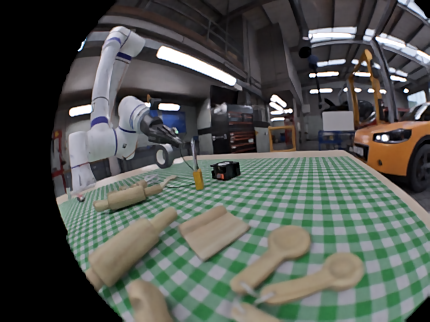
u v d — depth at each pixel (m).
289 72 4.503
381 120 3.190
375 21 2.056
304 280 0.060
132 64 1.024
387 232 0.082
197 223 0.125
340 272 0.061
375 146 1.341
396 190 0.151
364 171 0.278
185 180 0.351
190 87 2.936
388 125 1.269
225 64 2.526
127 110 0.249
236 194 0.243
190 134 4.278
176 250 0.096
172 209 0.137
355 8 1.909
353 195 0.180
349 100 6.513
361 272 0.050
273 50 4.091
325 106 11.221
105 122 0.189
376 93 3.110
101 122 0.169
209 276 0.073
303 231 0.114
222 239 0.114
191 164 0.628
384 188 0.171
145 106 0.286
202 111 4.330
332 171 0.319
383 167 1.208
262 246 0.112
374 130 1.438
